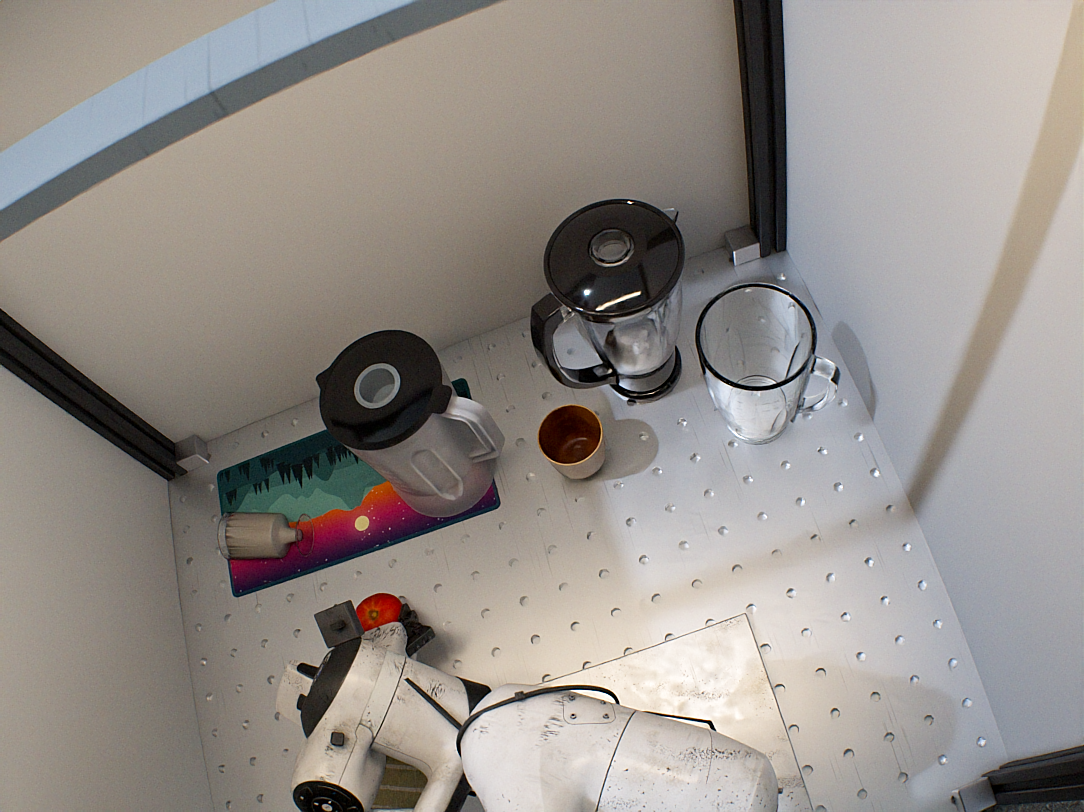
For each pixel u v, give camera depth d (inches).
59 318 38.49
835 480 42.03
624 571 42.78
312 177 36.28
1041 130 18.02
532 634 42.56
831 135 33.35
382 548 46.19
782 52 34.47
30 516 36.52
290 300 42.90
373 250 41.52
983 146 21.37
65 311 38.24
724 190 44.42
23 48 25.73
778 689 39.16
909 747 36.05
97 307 38.79
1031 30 16.48
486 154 38.04
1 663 30.89
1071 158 17.19
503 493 45.91
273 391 49.24
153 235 36.14
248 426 51.44
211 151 33.24
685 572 42.04
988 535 31.04
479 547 45.02
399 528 46.38
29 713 31.41
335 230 39.57
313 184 36.66
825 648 38.93
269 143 33.89
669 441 44.93
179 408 47.93
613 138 39.16
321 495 48.28
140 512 46.87
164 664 43.58
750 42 33.67
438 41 31.87
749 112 38.78
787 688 38.63
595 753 24.55
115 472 45.57
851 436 42.71
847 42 27.59
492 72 33.98
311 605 45.85
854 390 43.62
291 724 43.38
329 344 46.98
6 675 30.91
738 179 43.89
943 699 36.51
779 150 40.18
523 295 48.00
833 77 30.38
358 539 46.68
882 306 35.31
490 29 32.01
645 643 41.11
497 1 10.71
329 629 37.95
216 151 33.33
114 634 40.06
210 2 27.19
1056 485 23.84
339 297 43.83
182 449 50.24
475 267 44.80
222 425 50.69
